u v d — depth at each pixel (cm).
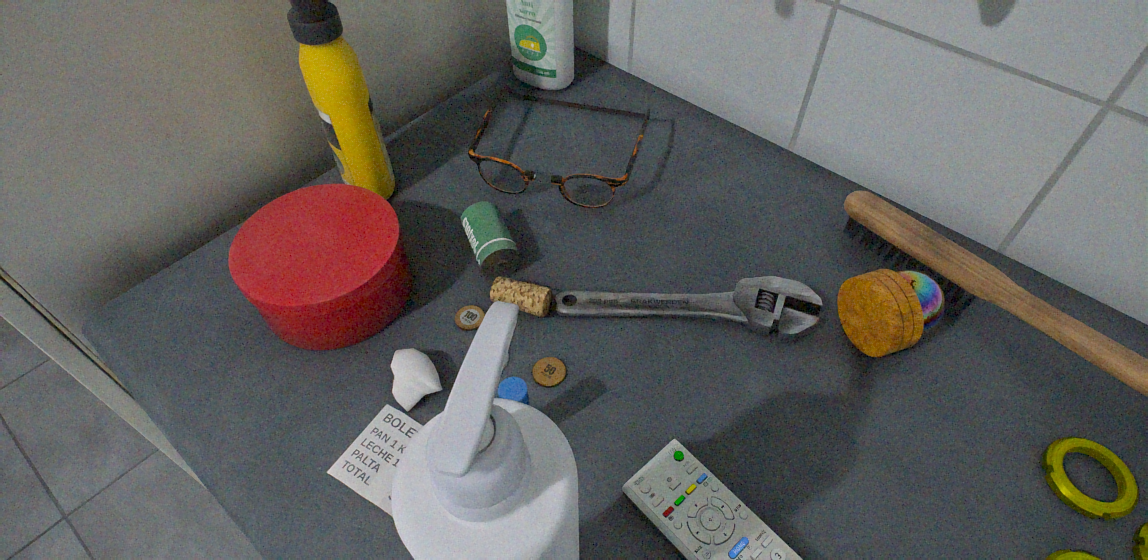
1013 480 42.6
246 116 55.6
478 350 18.4
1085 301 52.1
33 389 148.1
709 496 39.7
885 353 45.8
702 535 38.2
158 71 48.5
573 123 66.2
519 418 21.9
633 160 56.7
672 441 42.1
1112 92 43.2
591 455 43.6
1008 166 50.6
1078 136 46.1
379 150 55.1
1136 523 40.9
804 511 41.3
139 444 139.7
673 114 67.3
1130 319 51.0
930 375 47.6
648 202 59.0
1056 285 53.1
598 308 50.3
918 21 48.6
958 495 42.0
